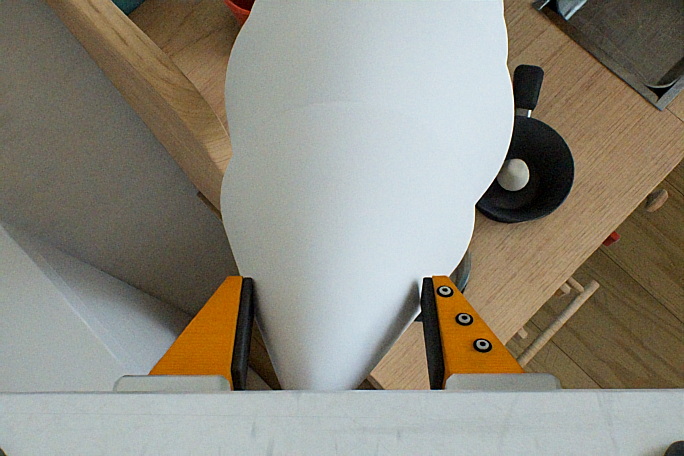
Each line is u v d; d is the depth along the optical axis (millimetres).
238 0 443
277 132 161
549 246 738
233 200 167
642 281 1283
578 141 767
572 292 1283
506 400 99
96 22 304
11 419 96
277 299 144
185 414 97
